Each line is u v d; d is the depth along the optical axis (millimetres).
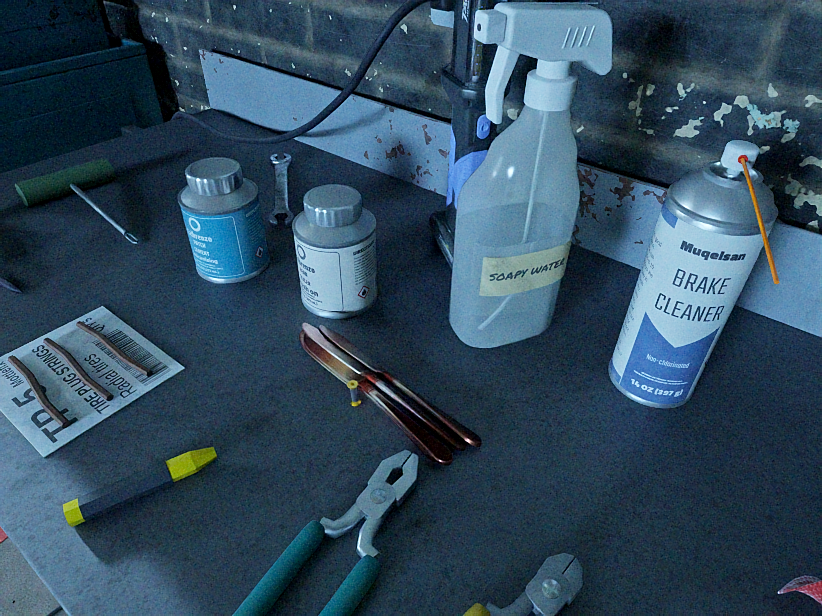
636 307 407
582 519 357
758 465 393
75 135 893
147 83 951
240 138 752
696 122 498
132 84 932
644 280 394
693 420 423
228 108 881
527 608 305
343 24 688
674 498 371
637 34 494
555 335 495
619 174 544
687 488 377
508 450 398
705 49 468
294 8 726
